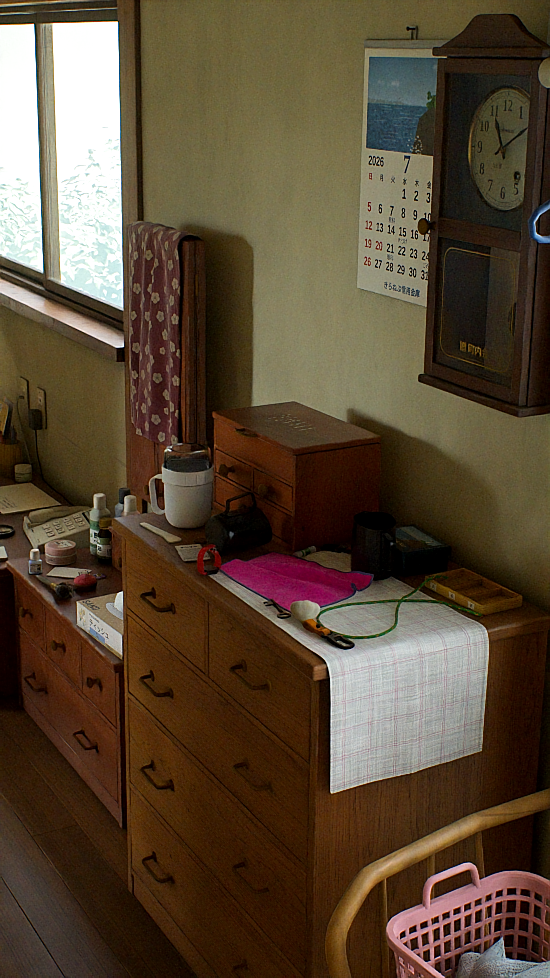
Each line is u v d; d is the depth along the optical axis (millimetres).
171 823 2863
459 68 2290
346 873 2363
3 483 4701
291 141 3059
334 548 2706
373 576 2537
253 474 2806
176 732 2776
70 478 4600
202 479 2791
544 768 2551
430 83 2578
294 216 3090
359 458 2729
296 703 2304
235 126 3278
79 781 3611
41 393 4719
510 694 2434
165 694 2766
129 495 3913
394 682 2272
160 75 3600
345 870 2360
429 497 2765
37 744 3800
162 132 3634
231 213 3352
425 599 2479
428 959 2201
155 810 2934
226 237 3391
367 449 2733
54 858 3267
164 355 3460
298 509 2688
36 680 3848
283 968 2480
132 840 3080
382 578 2555
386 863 2093
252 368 3360
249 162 3240
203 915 2775
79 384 4413
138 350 3611
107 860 3262
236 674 2420
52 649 3604
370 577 2539
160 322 3447
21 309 4697
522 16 2338
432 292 2438
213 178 3412
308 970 2393
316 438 2718
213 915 2730
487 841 2502
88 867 3233
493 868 2527
